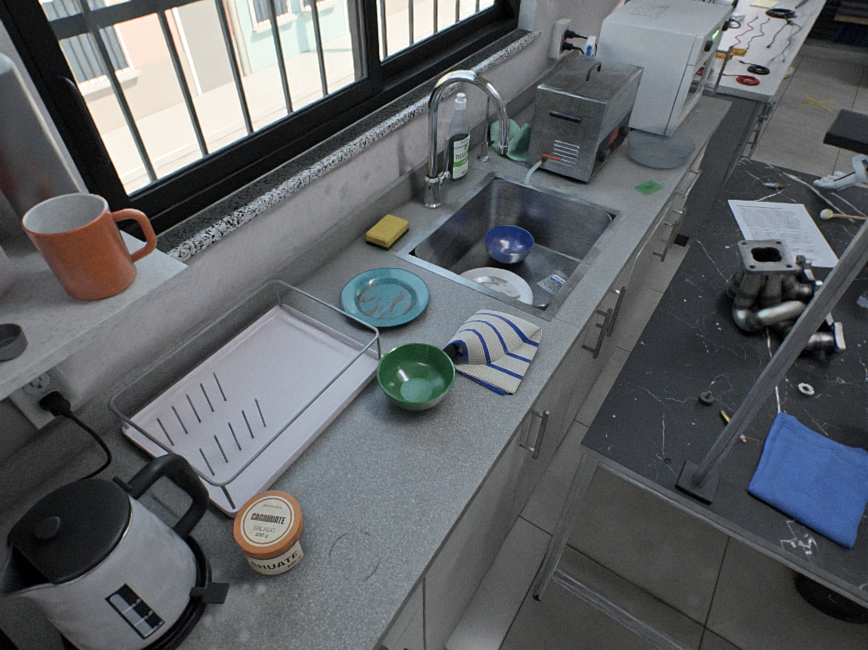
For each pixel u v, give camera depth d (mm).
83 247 582
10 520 830
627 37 1612
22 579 596
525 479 1486
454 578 1153
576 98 1393
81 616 603
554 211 1516
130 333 945
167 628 692
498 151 1234
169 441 923
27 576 612
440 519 831
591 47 1590
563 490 1843
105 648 653
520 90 1825
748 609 1586
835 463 990
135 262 683
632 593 1612
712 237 1505
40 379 806
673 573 1654
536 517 1775
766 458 1001
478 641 1520
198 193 1014
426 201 1440
